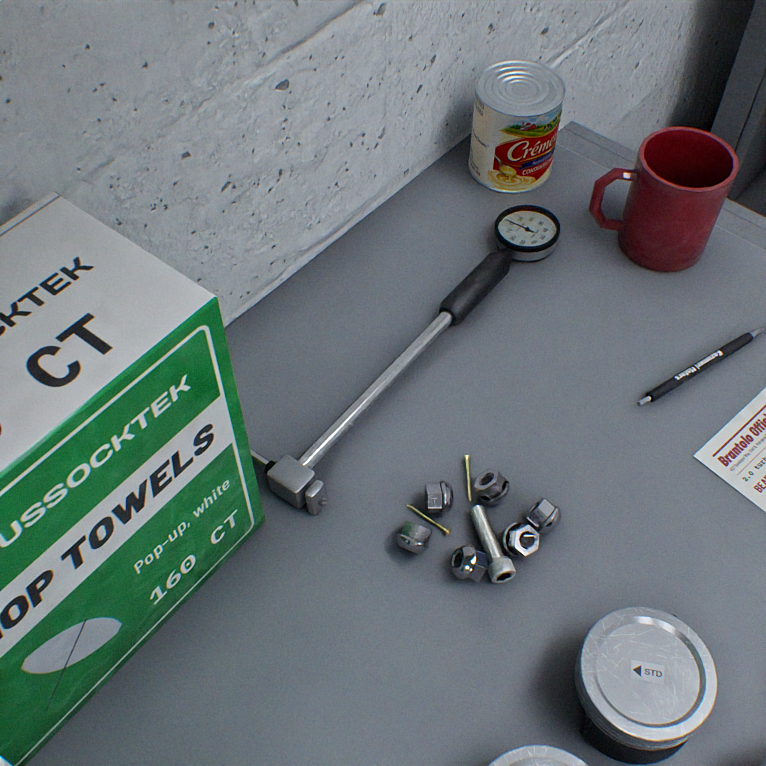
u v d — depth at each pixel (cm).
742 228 89.8
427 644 61.7
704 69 142.6
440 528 66.4
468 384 74.5
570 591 64.0
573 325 78.3
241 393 73.6
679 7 120.5
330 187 79.5
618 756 56.7
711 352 76.8
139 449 48.9
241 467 59.4
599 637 56.7
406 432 71.6
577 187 88.5
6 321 46.3
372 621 62.6
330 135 75.5
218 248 71.9
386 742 57.9
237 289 76.9
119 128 57.6
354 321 78.2
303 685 59.9
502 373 75.2
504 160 84.9
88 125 55.6
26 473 42.5
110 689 59.6
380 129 80.8
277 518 67.1
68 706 57.3
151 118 59.3
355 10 69.4
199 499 57.1
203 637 61.7
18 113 51.4
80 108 54.5
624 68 117.0
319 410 72.7
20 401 43.5
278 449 70.6
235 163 68.1
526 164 85.2
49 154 54.5
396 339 77.1
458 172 89.5
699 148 79.5
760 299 80.3
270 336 77.1
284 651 61.2
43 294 47.4
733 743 58.2
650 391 73.0
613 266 82.4
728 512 67.9
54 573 48.5
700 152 79.8
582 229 85.1
